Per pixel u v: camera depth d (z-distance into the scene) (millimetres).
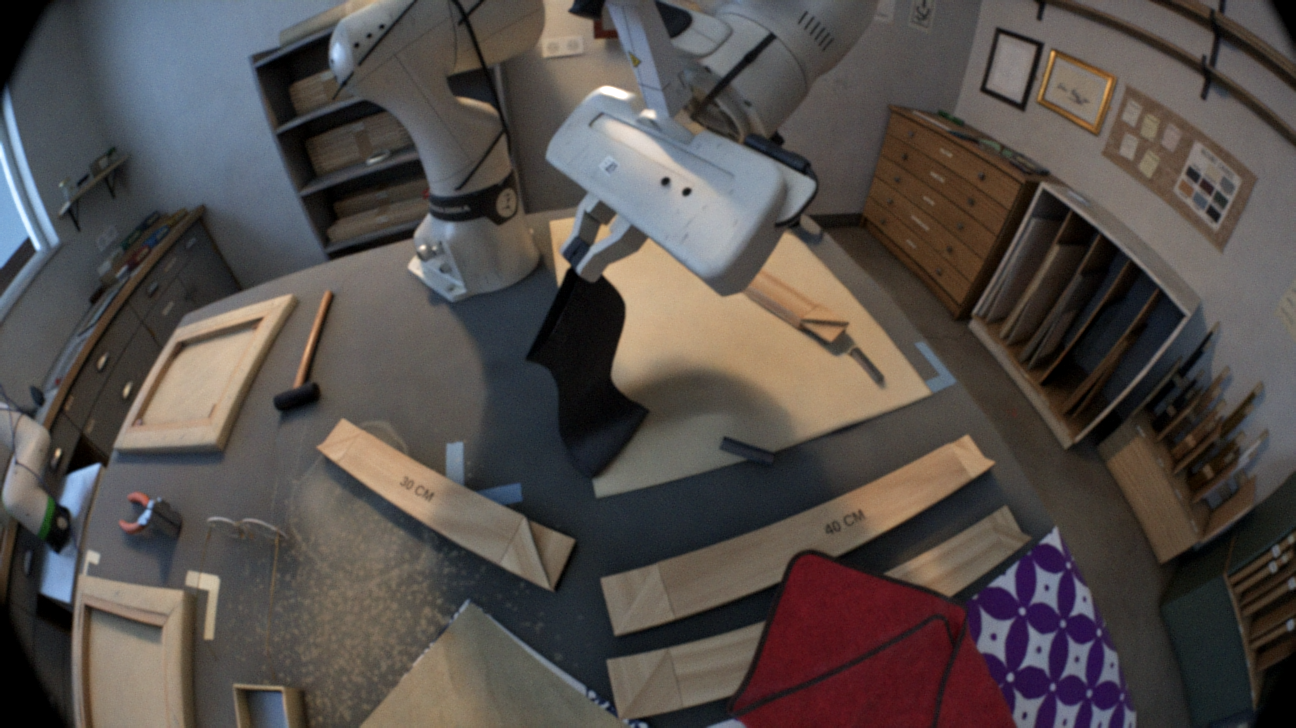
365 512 298
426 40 283
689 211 207
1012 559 260
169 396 354
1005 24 1305
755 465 348
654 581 263
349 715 170
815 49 202
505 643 235
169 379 378
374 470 310
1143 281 1030
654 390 404
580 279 266
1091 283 1186
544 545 287
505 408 387
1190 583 497
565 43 1363
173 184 975
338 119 1245
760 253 204
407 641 226
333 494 305
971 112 1838
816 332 445
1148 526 856
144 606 134
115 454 255
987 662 200
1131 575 769
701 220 202
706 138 213
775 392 403
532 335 459
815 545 278
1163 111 635
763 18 188
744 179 195
